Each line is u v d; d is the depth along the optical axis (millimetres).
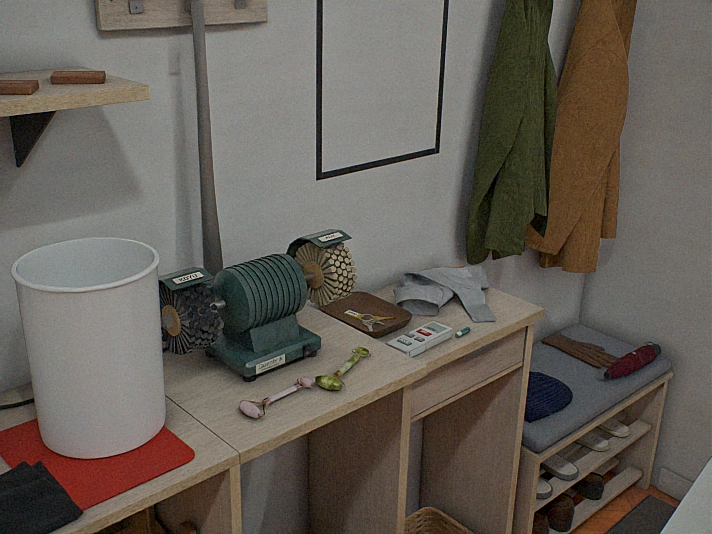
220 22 1404
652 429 2478
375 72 1711
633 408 2510
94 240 1243
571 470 2226
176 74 1398
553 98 1937
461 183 2017
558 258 2325
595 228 2215
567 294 2537
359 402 1357
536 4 1847
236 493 1221
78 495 1102
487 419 2018
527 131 1900
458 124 1943
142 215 1432
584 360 2351
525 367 1894
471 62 1910
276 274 1402
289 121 1593
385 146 1796
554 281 2460
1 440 1217
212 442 1224
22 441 1215
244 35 1467
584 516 2337
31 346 1130
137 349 1147
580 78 2076
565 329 2551
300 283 1422
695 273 2300
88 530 1056
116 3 1271
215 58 1440
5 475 1136
